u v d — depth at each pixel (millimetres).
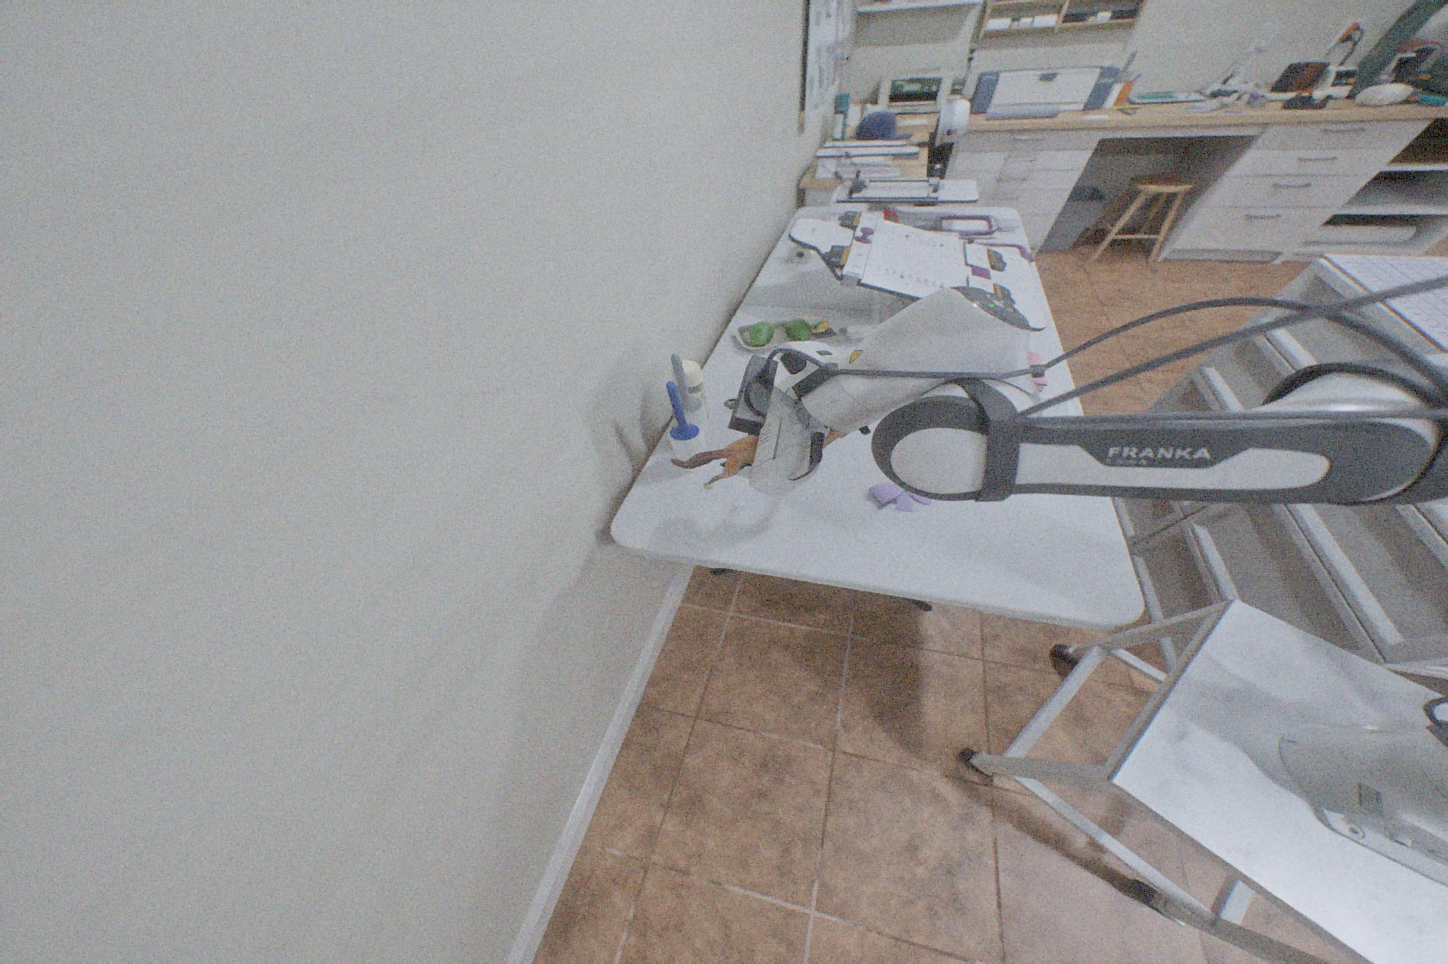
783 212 1690
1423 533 718
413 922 548
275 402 308
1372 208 2289
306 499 339
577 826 952
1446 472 225
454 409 450
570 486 682
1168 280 2507
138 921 295
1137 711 1095
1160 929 849
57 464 227
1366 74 2123
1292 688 647
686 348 1024
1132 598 597
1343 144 2067
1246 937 676
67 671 244
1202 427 248
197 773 309
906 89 2373
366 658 414
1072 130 2219
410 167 361
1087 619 583
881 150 1691
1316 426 230
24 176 202
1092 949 837
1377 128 2001
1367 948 477
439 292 408
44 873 251
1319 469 234
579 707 874
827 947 861
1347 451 226
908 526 697
